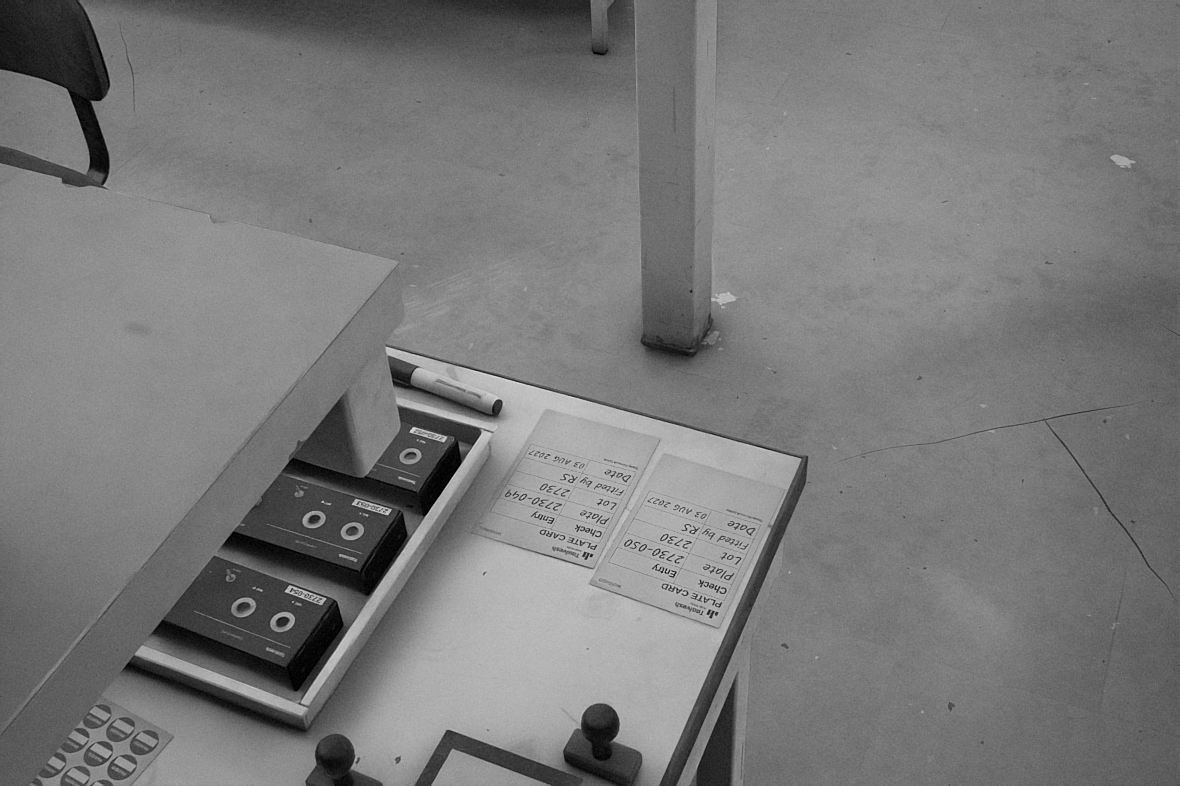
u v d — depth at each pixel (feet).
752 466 3.657
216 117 10.264
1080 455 7.344
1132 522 6.988
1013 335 8.073
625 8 11.220
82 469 1.076
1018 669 6.371
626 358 8.078
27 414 1.126
